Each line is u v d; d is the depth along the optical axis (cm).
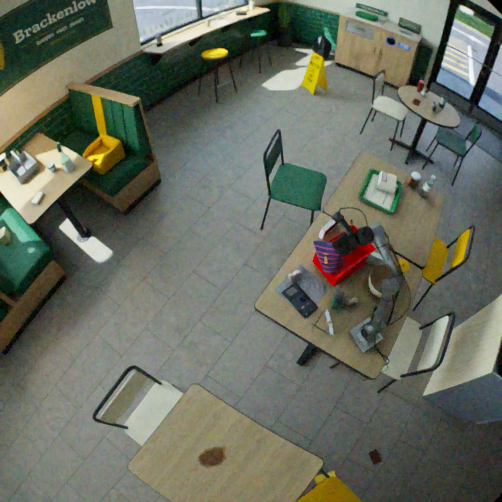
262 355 223.3
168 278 256.9
